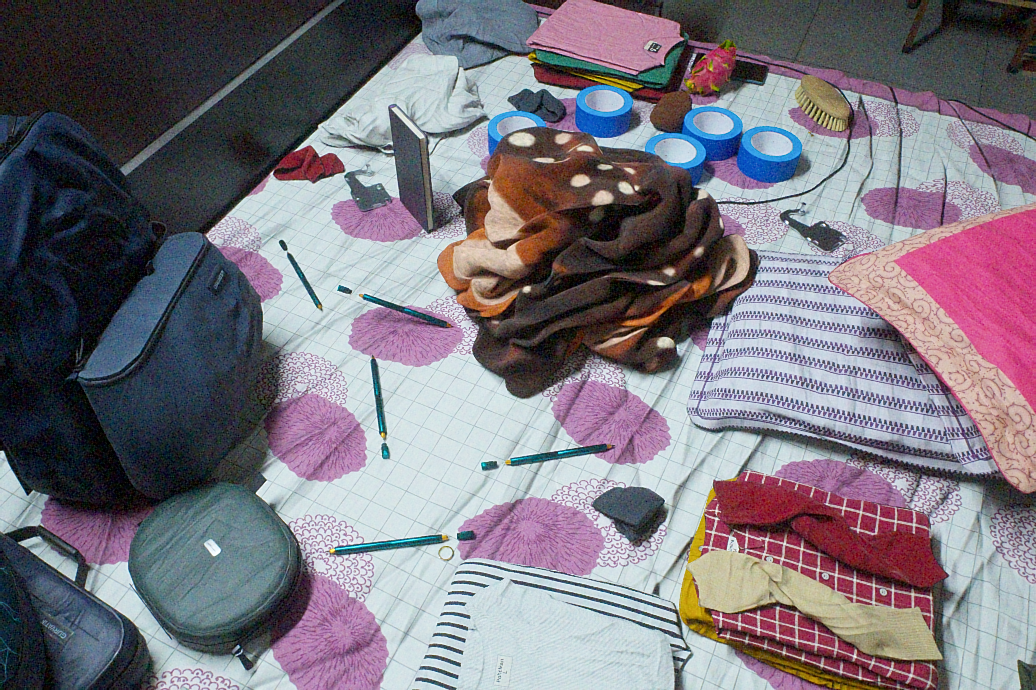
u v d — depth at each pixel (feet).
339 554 3.482
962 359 3.237
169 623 3.091
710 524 3.476
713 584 3.227
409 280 4.563
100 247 3.291
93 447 3.258
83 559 3.376
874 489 3.716
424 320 4.366
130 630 3.007
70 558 3.386
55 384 3.068
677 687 3.135
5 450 3.380
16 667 2.561
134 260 3.490
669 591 3.387
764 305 4.147
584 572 3.439
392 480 3.723
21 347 2.940
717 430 3.913
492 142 5.204
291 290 4.502
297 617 3.300
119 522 3.568
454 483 3.715
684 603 3.263
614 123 5.382
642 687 3.013
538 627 3.163
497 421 3.942
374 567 3.445
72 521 3.569
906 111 5.700
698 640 3.254
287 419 3.938
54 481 3.368
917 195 5.096
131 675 3.003
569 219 4.110
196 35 4.301
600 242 4.072
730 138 5.197
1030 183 5.202
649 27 6.003
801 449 3.853
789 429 3.780
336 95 5.626
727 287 4.260
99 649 2.920
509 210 4.214
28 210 2.935
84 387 3.096
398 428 3.910
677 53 5.893
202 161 4.620
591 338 4.140
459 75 5.560
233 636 3.097
